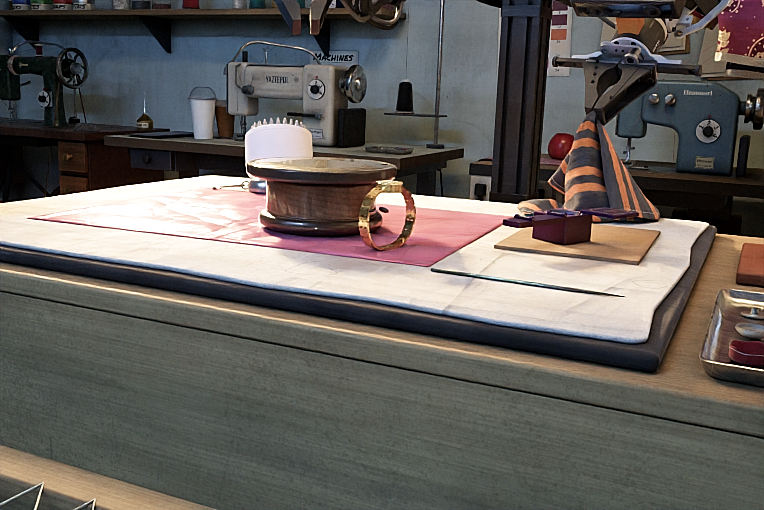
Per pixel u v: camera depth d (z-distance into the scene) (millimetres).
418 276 622
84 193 990
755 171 2245
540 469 489
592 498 478
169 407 607
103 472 649
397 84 2887
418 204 998
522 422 489
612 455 468
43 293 642
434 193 2639
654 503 463
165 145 2591
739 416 434
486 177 2773
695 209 2280
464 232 812
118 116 3451
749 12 1387
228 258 660
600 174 929
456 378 502
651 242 780
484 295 572
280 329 551
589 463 475
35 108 3646
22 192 3770
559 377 473
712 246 879
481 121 2779
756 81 2402
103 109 3480
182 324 588
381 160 2278
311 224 752
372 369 527
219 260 652
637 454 462
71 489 478
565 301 564
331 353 538
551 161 2296
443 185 2877
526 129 1266
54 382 656
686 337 545
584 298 574
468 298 562
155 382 609
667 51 2487
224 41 3164
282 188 764
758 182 1956
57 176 3659
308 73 2526
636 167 2186
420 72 2843
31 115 3664
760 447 433
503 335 505
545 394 479
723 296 632
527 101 1258
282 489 575
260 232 773
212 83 3220
